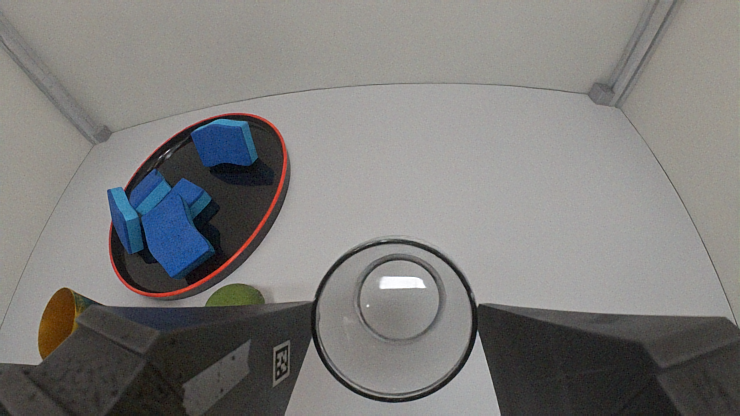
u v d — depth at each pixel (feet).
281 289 0.932
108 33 1.077
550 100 1.396
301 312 0.325
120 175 1.449
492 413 0.628
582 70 1.286
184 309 0.184
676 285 0.692
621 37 1.017
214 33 1.237
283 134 1.407
